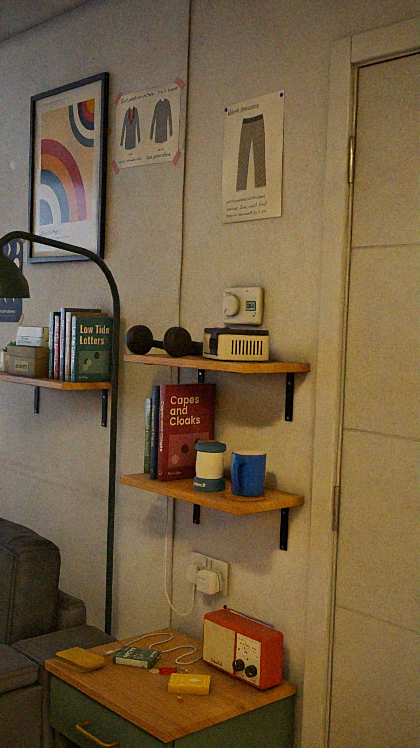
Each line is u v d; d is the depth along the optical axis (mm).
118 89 2545
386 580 1850
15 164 3006
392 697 1843
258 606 2141
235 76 2171
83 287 2701
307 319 2004
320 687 1969
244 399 2166
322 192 1964
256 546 2142
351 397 1913
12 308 3035
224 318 2180
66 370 2523
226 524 2223
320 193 1968
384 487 1850
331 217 1922
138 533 2506
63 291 2788
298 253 2022
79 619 2429
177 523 2372
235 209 2175
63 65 2766
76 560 2756
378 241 1851
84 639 2304
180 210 2340
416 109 1774
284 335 2059
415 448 1789
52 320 2576
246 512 1894
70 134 2725
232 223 2187
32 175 2896
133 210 2499
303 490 2022
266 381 2107
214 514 2258
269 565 2110
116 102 2550
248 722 1931
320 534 1961
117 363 2453
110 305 2593
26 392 2975
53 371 2584
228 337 1930
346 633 1935
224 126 2203
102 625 2653
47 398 2872
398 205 1811
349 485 1921
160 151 2399
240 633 2015
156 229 2421
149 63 2432
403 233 1803
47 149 2829
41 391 2900
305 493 2017
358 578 1907
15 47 2993
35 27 2891
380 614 1863
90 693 1965
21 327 2720
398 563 1826
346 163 1891
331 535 1946
